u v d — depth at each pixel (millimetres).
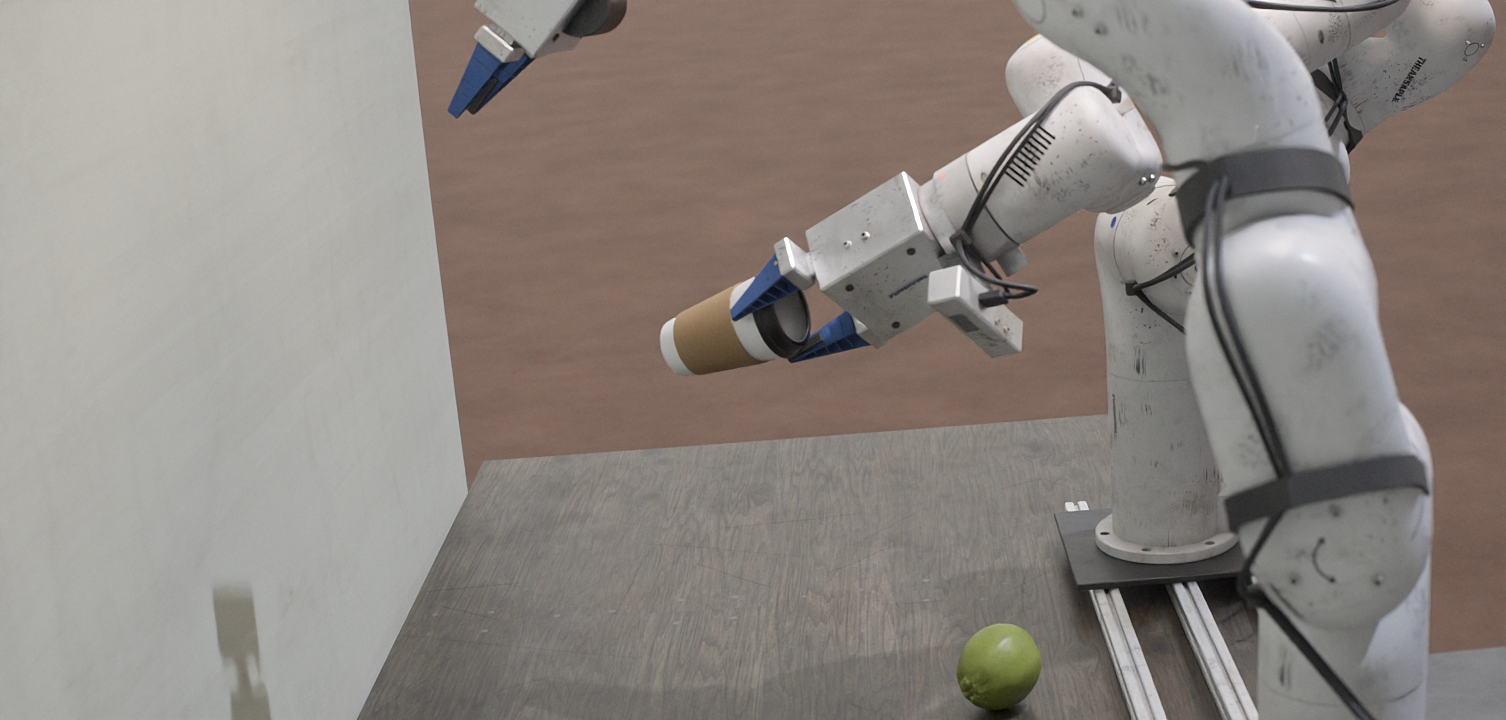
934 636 1656
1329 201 1007
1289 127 994
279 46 1717
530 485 2132
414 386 2127
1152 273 1571
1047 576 1759
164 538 1373
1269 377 945
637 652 1677
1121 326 1675
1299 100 998
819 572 1819
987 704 1487
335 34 1899
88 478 1247
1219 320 951
